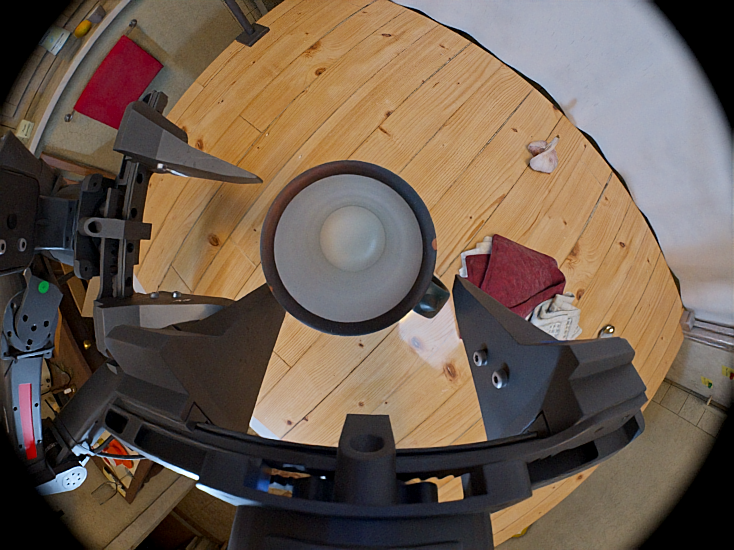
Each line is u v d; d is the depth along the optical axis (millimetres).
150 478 806
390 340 397
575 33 196
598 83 235
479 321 96
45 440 101
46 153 393
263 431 427
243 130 413
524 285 325
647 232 336
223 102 417
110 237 97
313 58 397
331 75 395
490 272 328
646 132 217
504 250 339
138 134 88
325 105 397
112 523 393
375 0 381
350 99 393
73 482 105
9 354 60
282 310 118
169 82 739
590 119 308
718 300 186
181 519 1419
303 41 399
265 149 409
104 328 88
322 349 407
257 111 410
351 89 392
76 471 116
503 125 369
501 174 373
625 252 347
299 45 399
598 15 135
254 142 411
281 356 415
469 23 338
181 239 430
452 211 383
